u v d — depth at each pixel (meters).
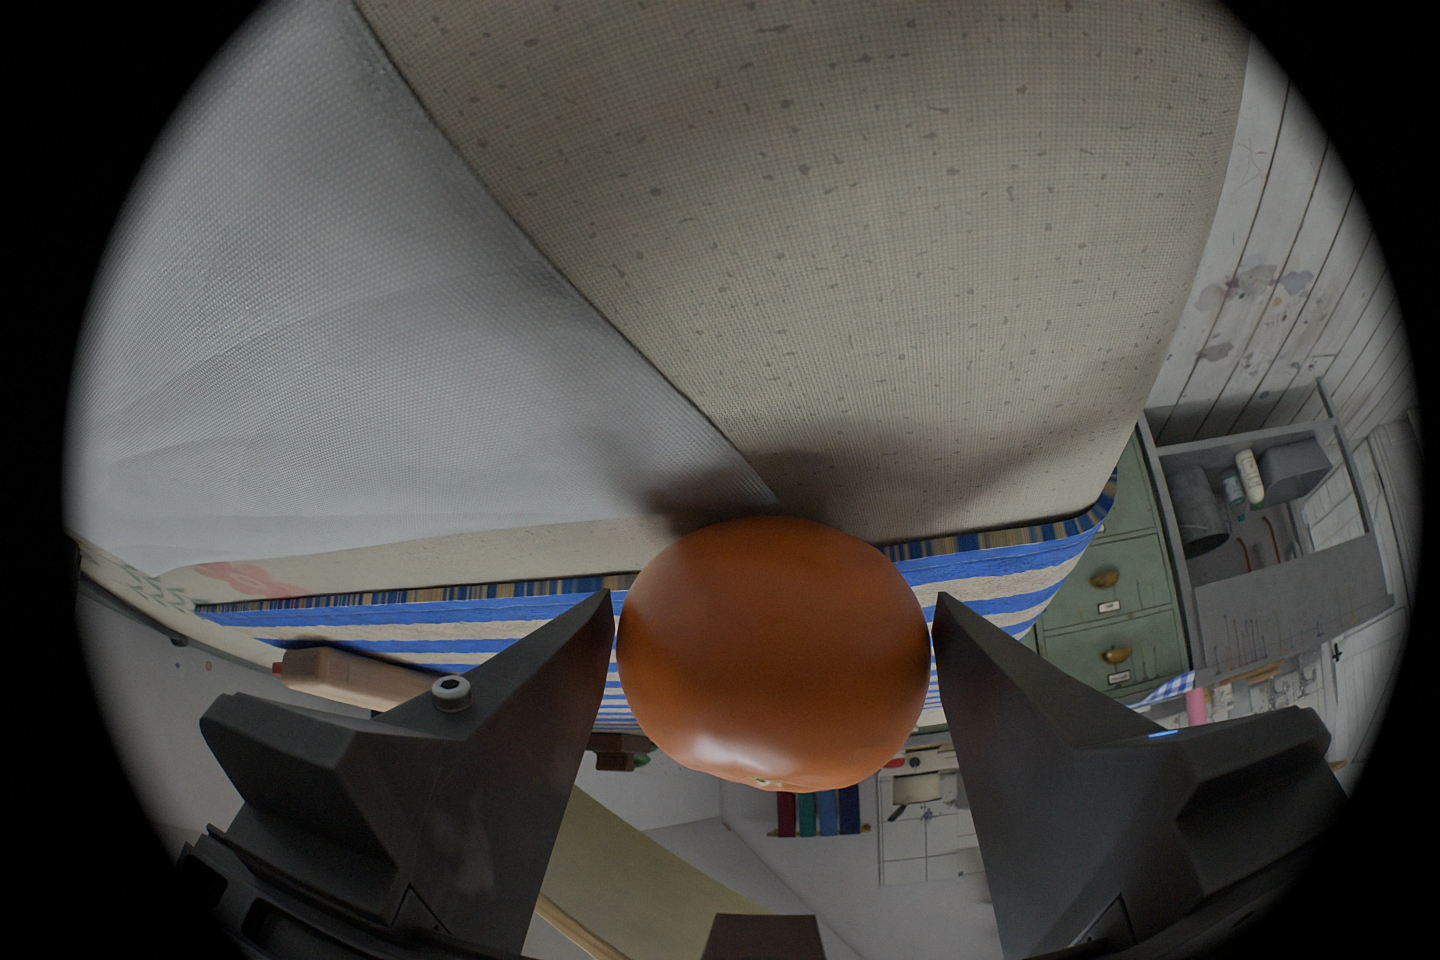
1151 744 0.051
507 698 0.081
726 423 0.098
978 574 0.159
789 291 0.071
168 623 0.312
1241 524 1.917
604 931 0.433
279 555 0.149
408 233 0.057
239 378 0.074
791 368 0.085
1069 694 0.079
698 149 0.053
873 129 0.050
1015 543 0.138
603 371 0.083
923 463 0.111
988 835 0.088
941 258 0.066
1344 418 1.701
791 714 0.096
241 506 0.117
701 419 0.095
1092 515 0.135
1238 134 0.753
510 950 0.074
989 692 0.092
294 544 0.140
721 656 0.099
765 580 0.103
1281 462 1.488
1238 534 1.908
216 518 0.124
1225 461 1.627
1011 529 0.139
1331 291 1.071
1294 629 1.213
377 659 0.284
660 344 0.079
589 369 0.082
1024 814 0.077
